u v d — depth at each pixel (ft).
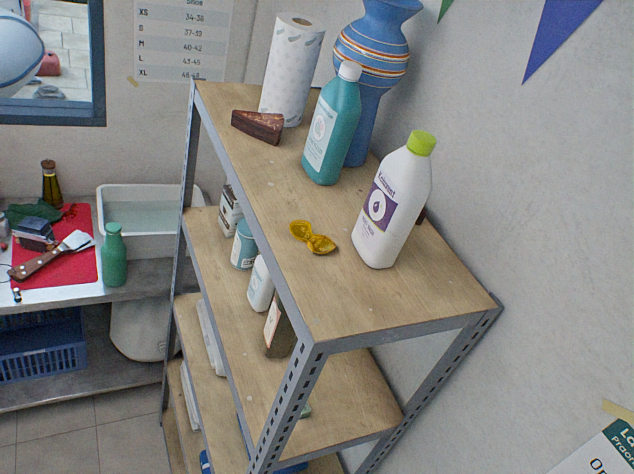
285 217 2.884
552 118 2.427
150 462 7.202
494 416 2.928
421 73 3.295
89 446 7.158
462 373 3.151
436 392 3.404
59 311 7.645
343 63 2.835
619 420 2.229
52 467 6.827
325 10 4.424
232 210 4.440
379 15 2.900
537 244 2.562
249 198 2.938
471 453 3.131
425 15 3.215
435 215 3.274
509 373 2.798
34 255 5.871
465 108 2.954
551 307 2.513
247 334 3.878
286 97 3.585
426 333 2.611
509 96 2.653
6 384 6.878
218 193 7.822
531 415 2.679
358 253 2.799
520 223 2.650
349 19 4.067
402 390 3.774
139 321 7.093
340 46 3.058
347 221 3.012
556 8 2.353
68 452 7.025
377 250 2.634
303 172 3.317
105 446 7.214
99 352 7.629
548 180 2.474
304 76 3.508
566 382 2.467
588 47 2.233
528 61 2.520
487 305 2.736
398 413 3.673
